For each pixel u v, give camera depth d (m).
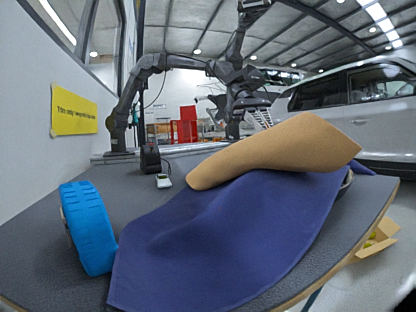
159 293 0.071
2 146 0.164
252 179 0.194
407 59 4.425
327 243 0.096
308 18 5.423
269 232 0.130
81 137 0.558
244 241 0.126
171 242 0.129
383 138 0.915
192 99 9.516
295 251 0.097
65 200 0.090
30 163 0.243
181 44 8.291
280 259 0.096
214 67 0.500
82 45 0.652
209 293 0.074
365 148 1.123
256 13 0.511
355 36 5.605
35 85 0.281
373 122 1.028
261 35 7.328
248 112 0.386
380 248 0.285
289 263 0.088
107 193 0.284
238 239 0.128
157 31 6.861
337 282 0.327
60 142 0.396
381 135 0.939
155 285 0.079
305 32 6.576
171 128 1.988
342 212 0.133
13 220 0.109
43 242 0.099
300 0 4.433
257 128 0.366
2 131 0.168
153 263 0.109
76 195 0.100
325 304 0.232
